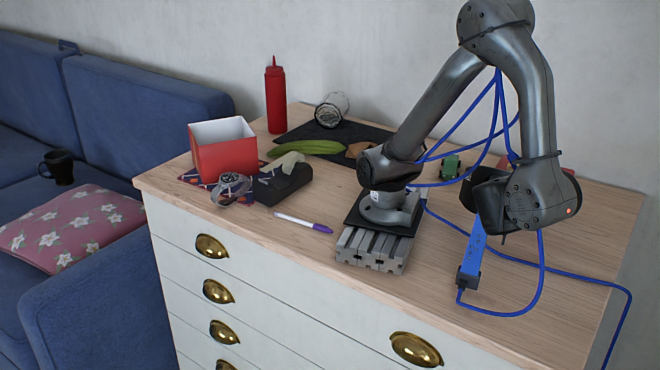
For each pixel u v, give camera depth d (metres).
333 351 1.031
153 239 1.283
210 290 1.180
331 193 1.135
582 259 0.933
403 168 0.910
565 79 1.142
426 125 0.797
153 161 1.889
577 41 1.097
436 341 0.848
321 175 1.206
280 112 1.373
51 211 1.629
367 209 0.977
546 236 0.994
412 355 0.860
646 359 1.307
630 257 1.223
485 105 1.277
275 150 1.269
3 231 1.579
